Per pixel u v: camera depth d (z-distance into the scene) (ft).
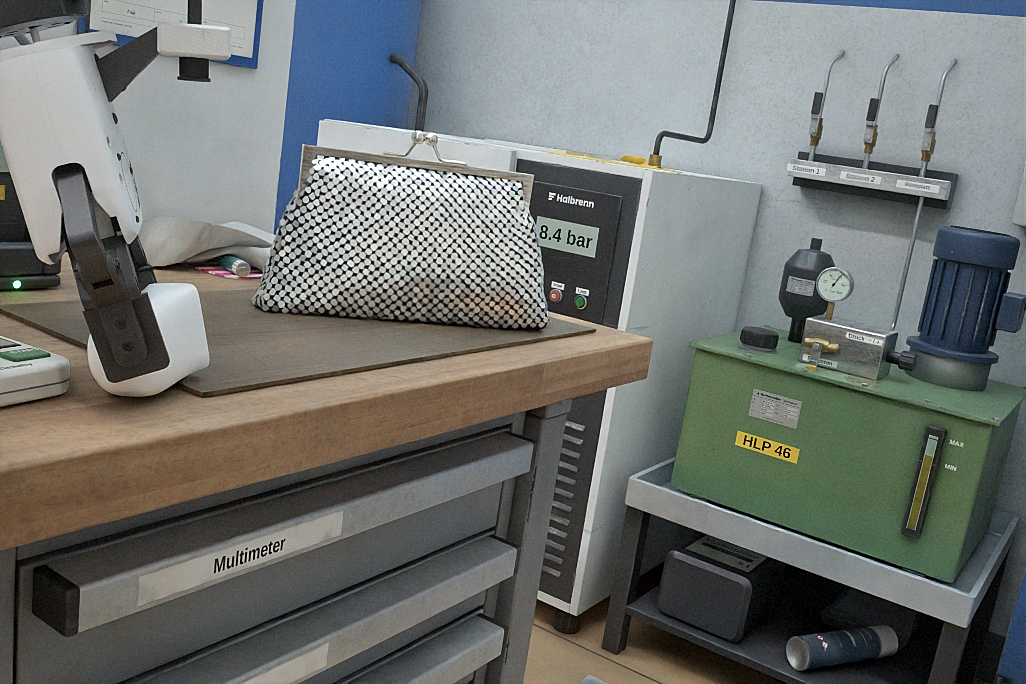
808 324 6.381
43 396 1.635
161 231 2.933
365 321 2.596
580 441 6.666
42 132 1.480
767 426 6.330
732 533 6.182
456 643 2.797
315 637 2.220
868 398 5.947
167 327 1.725
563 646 6.847
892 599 5.649
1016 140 6.751
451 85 9.467
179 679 1.981
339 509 2.158
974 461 5.634
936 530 5.789
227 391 1.831
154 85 3.420
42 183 1.494
